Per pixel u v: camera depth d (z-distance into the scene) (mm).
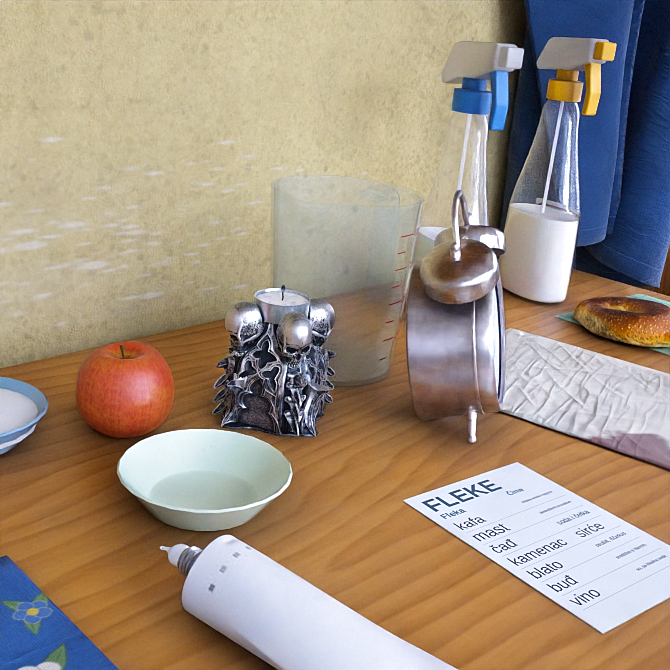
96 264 766
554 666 437
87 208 744
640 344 881
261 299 642
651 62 1094
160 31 744
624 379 794
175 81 768
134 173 766
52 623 427
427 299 628
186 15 757
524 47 1072
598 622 472
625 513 582
